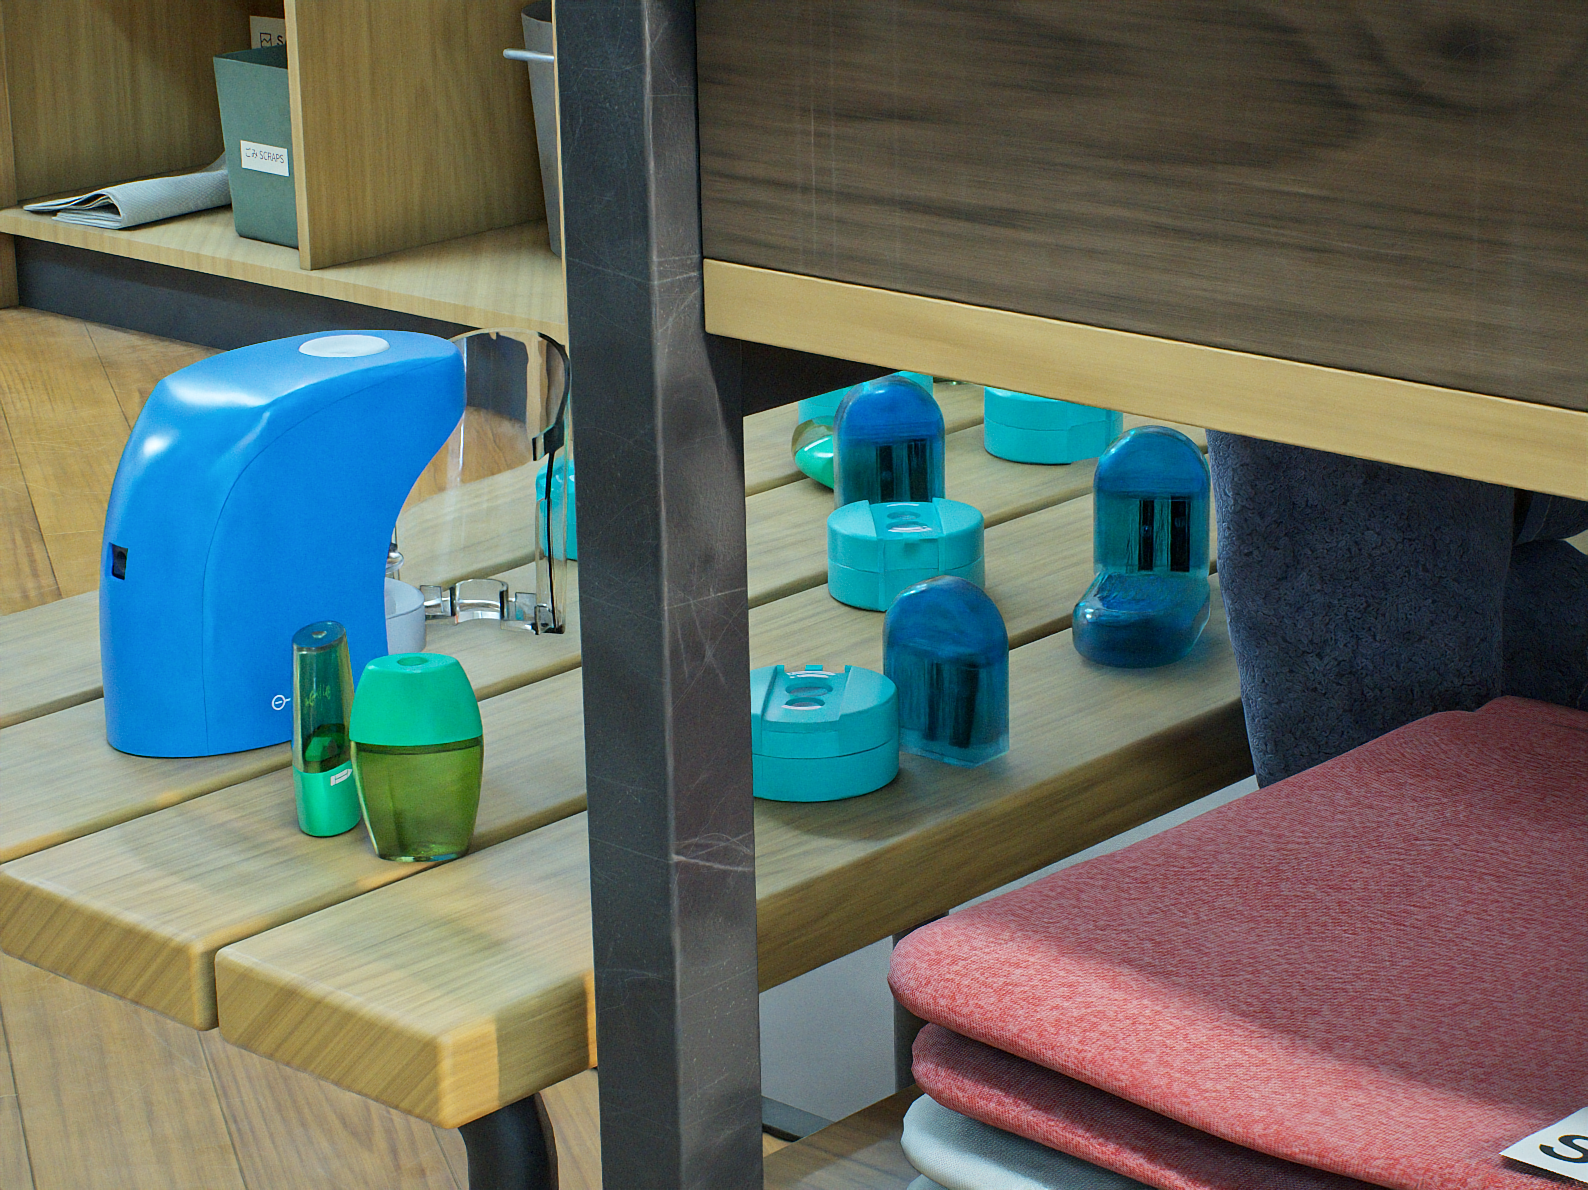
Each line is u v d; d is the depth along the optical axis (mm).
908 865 1125
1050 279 842
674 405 916
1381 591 1190
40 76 3873
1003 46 836
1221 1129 883
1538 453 768
